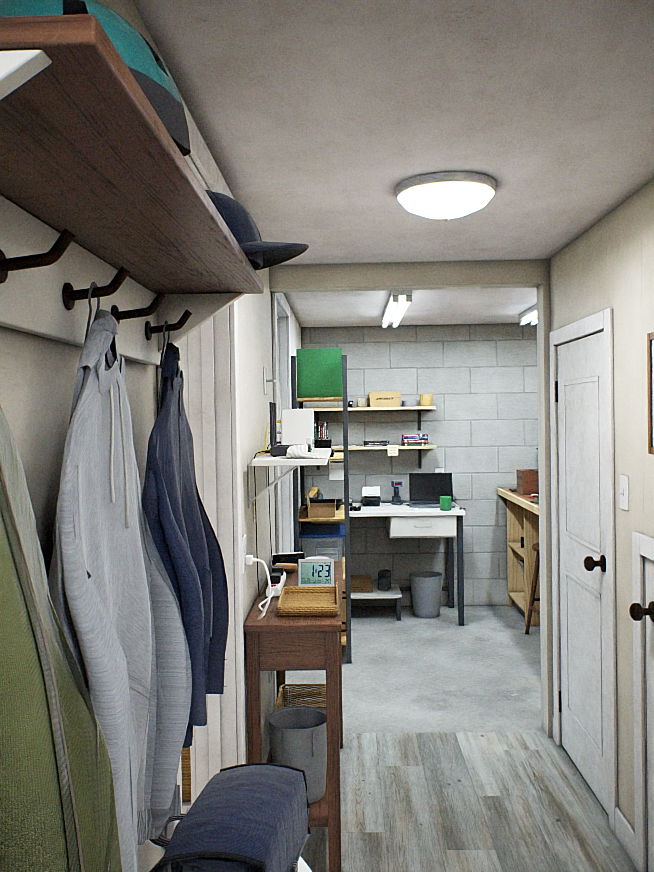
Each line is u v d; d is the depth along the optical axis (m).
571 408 3.185
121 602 0.909
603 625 2.825
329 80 1.593
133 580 0.935
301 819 1.245
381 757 3.338
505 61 1.519
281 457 2.603
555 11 1.333
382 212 2.633
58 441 0.919
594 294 2.863
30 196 0.738
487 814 2.849
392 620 5.569
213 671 1.365
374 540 5.978
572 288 3.138
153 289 1.277
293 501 4.608
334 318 5.457
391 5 1.305
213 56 1.479
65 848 0.537
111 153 0.623
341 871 2.476
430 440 5.954
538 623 5.355
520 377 5.927
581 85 1.636
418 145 1.985
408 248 3.207
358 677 4.365
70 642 0.778
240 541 2.323
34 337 0.853
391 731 3.612
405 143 1.969
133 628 0.934
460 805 2.918
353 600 5.991
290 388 4.506
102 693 0.760
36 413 0.855
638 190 2.422
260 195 2.409
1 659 0.522
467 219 2.746
